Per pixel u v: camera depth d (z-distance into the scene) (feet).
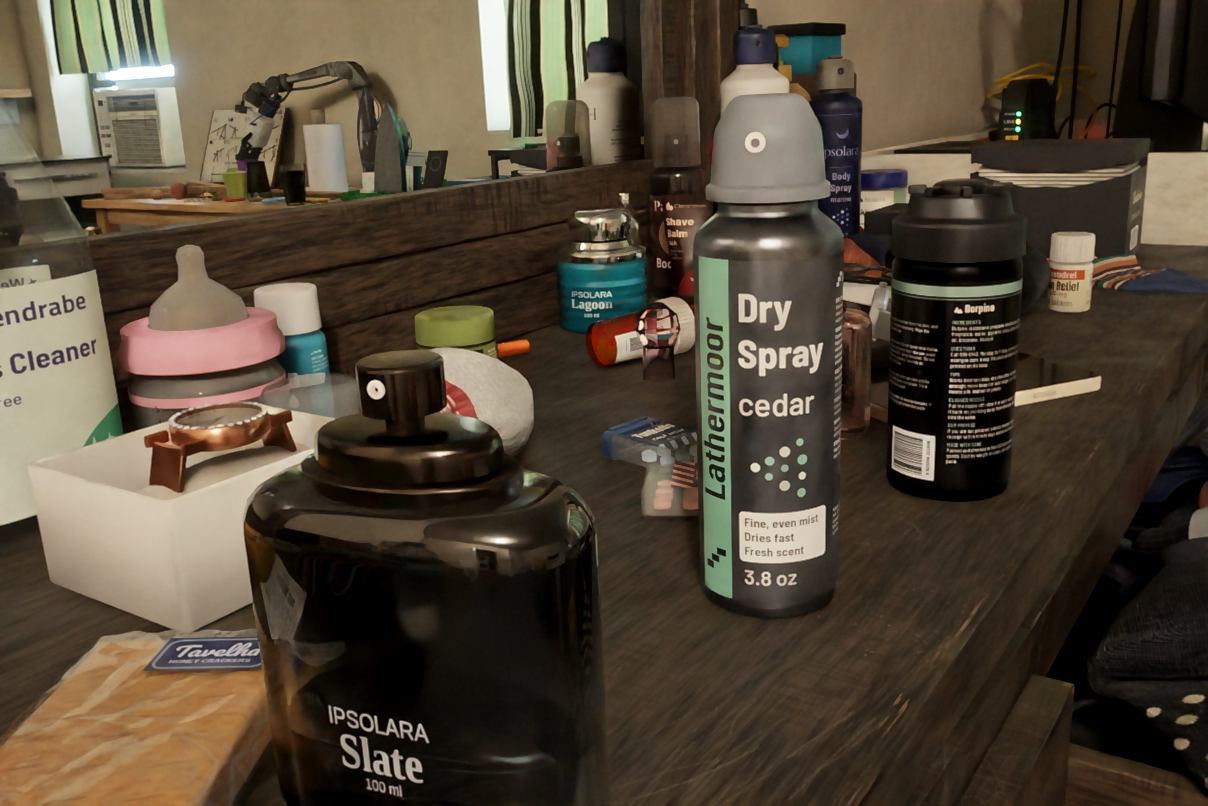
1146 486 2.122
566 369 2.417
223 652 1.066
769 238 1.136
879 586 1.319
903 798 1.056
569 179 2.942
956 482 1.555
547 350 2.603
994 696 1.265
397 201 2.430
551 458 1.833
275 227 2.166
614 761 0.998
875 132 5.226
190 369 1.707
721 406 1.206
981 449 1.543
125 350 1.743
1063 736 1.375
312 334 2.028
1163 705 1.566
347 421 0.809
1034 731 1.299
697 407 1.257
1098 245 3.434
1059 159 3.431
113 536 1.307
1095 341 2.457
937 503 1.567
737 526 1.231
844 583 1.331
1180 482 3.187
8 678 1.193
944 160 4.446
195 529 1.262
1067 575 1.551
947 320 1.498
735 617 1.258
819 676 1.125
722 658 1.169
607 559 1.428
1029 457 1.737
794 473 1.202
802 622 1.239
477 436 0.763
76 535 1.358
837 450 1.239
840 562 1.389
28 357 1.494
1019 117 5.812
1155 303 2.823
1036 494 1.584
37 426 1.516
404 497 0.744
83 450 1.443
